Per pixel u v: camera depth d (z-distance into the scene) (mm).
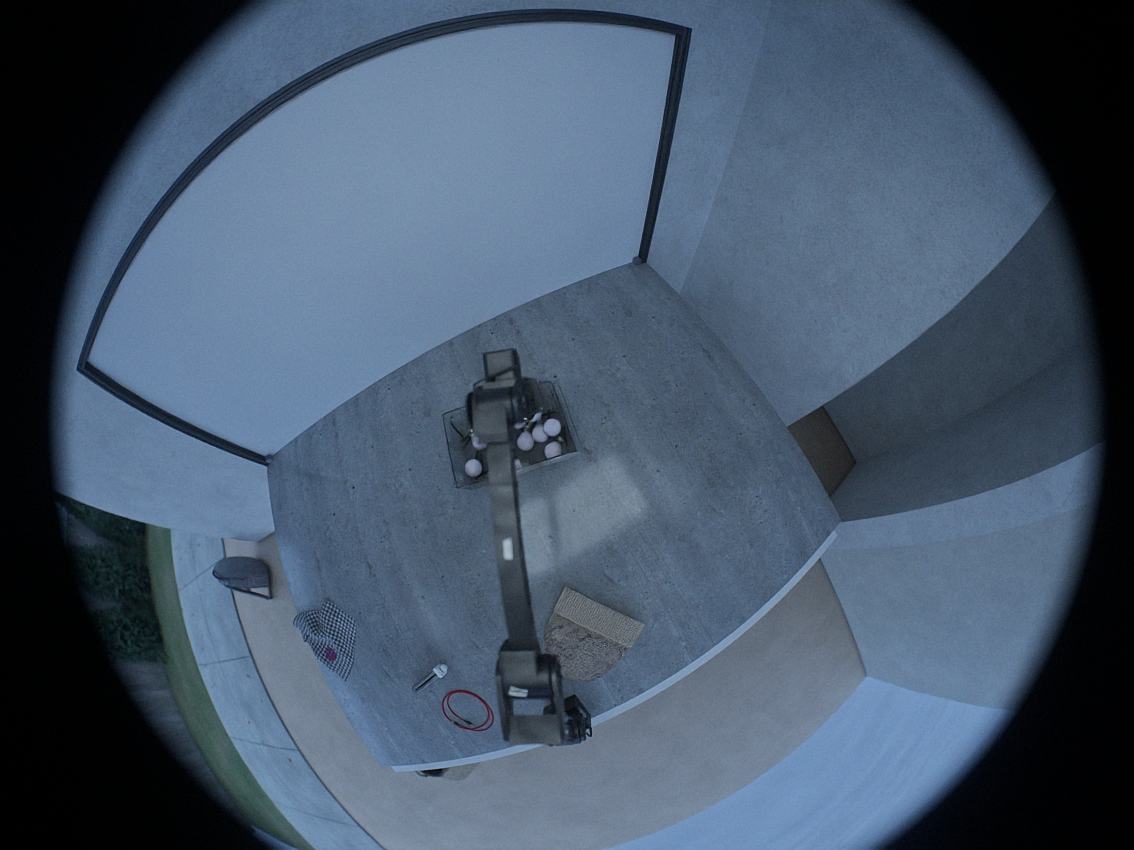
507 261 844
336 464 819
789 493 785
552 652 594
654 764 951
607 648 604
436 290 789
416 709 532
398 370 952
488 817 707
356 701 509
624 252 1068
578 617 640
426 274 721
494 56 297
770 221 927
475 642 639
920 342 900
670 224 1169
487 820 690
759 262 1106
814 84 360
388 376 943
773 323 1216
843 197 582
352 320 683
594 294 1066
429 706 542
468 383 928
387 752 436
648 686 590
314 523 738
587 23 270
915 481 837
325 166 322
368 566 702
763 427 868
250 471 914
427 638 633
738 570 708
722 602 675
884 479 1123
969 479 475
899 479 982
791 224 847
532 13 214
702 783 835
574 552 741
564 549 744
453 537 750
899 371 1101
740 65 465
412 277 702
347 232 479
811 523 744
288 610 1219
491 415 391
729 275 1320
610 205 829
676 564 724
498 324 1015
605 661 588
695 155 843
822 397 1115
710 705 1109
